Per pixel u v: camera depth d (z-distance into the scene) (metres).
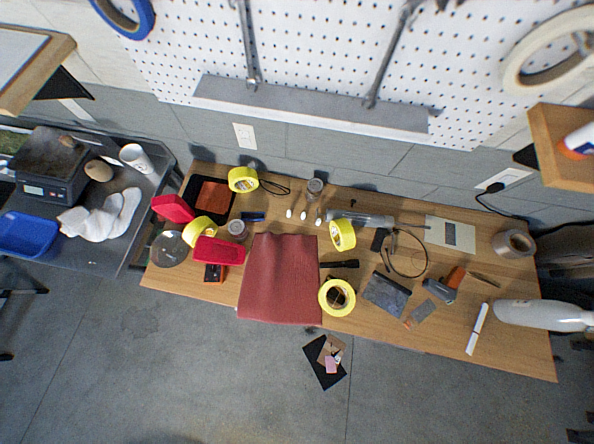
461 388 1.397
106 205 0.852
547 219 0.818
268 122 0.645
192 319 1.540
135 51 0.493
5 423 1.343
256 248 0.798
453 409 1.360
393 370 1.431
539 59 0.355
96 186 0.892
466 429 1.326
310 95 0.486
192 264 0.781
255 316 0.724
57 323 1.534
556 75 0.347
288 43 0.410
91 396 1.387
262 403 1.372
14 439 1.316
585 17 0.281
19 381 1.417
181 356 1.462
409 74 0.416
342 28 0.370
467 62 0.379
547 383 1.406
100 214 0.802
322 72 0.448
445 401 1.374
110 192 0.883
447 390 1.394
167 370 1.434
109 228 0.804
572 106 0.433
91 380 1.417
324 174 0.844
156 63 0.510
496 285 0.746
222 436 1.316
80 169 0.840
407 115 0.465
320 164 0.788
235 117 0.654
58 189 0.822
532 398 1.380
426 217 0.840
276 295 0.736
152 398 1.382
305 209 0.855
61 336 1.506
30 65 0.473
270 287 0.735
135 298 1.590
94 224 0.782
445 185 0.752
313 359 1.453
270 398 1.380
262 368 1.437
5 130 0.967
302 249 0.778
